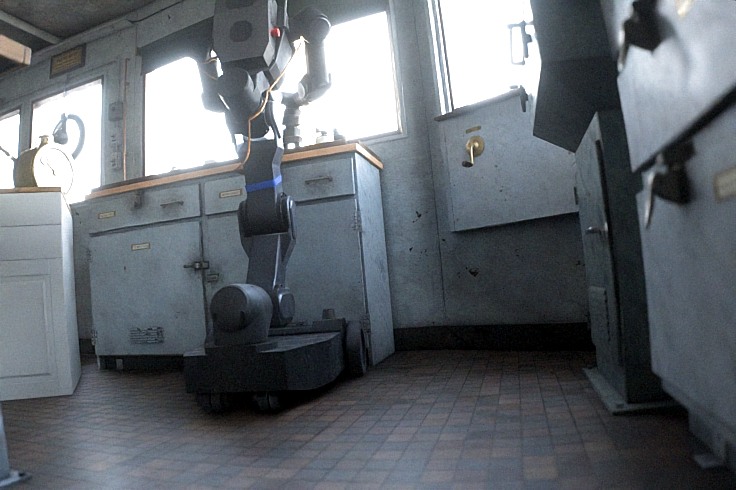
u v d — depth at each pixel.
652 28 0.639
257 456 0.995
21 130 3.549
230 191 2.251
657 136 0.713
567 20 1.043
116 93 3.281
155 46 3.137
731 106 0.482
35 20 3.149
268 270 1.719
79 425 1.275
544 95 1.213
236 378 1.367
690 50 0.528
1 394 1.614
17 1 2.875
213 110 2.081
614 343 1.108
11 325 1.661
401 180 2.500
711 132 0.548
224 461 0.968
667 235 0.724
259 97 1.644
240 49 1.667
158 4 3.224
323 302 2.118
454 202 2.255
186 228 2.302
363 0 2.580
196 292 2.274
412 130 2.486
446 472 0.834
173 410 1.454
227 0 1.697
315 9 1.830
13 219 1.701
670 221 0.703
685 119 0.585
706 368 0.590
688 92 0.559
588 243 1.379
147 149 3.204
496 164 2.101
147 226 2.383
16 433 1.174
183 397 1.651
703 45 0.488
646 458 0.762
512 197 2.051
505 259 2.167
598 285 1.274
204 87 1.971
